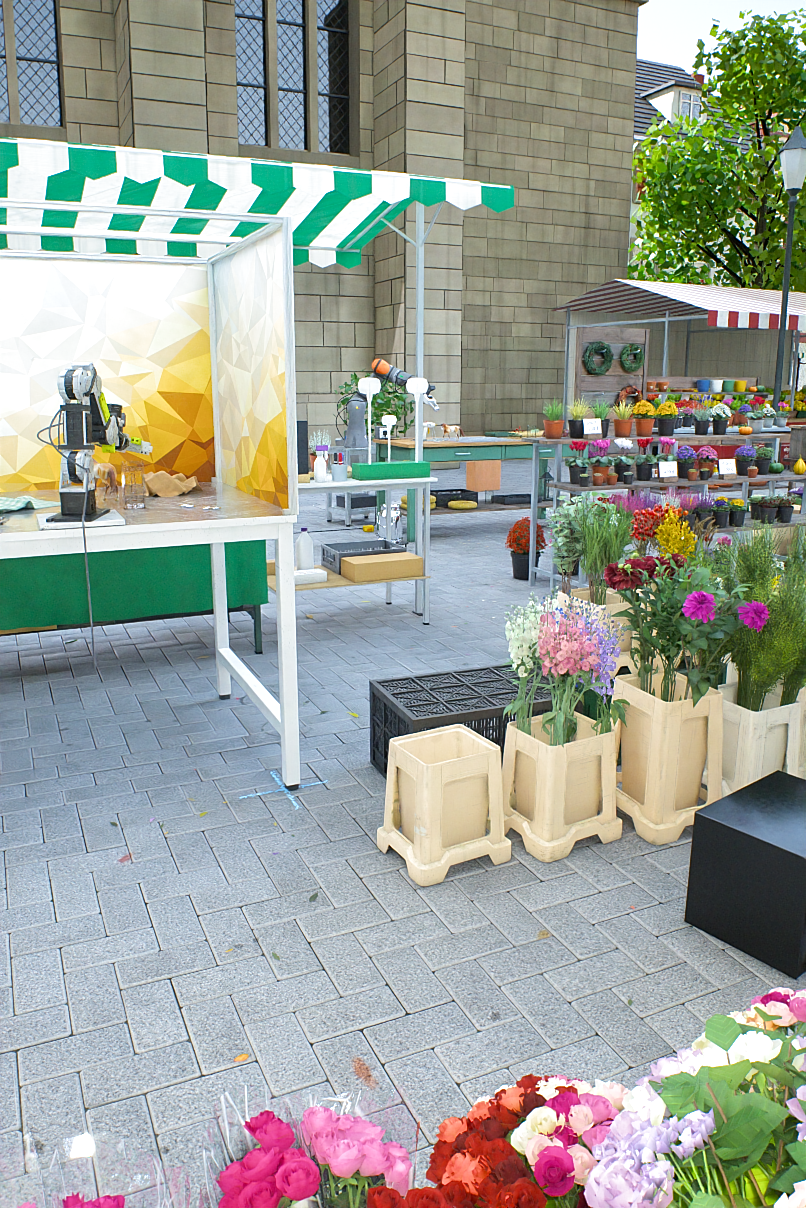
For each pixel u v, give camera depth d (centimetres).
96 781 301.5
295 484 272.1
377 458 790.0
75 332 330.2
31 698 379.1
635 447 866.6
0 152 320.0
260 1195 96.4
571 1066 174.9
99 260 328.2
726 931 212.9
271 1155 101.4
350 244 554.6
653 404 1286.3
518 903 231.2
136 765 314.4
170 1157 153.2
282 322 269.6
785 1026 152.0
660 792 258.7
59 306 326.0
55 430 334.6
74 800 286.9
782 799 221.3
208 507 287.2
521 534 595.2
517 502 811.5
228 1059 176.5
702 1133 71.9
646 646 275.2
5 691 387.3
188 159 347.2
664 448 562.2
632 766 275.3
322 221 517.8
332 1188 105.3
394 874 244.7
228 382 337.3
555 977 201.7
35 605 388.7
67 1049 178.6
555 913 226.5
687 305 1482.4
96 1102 165.1
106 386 338.7
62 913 225.3
